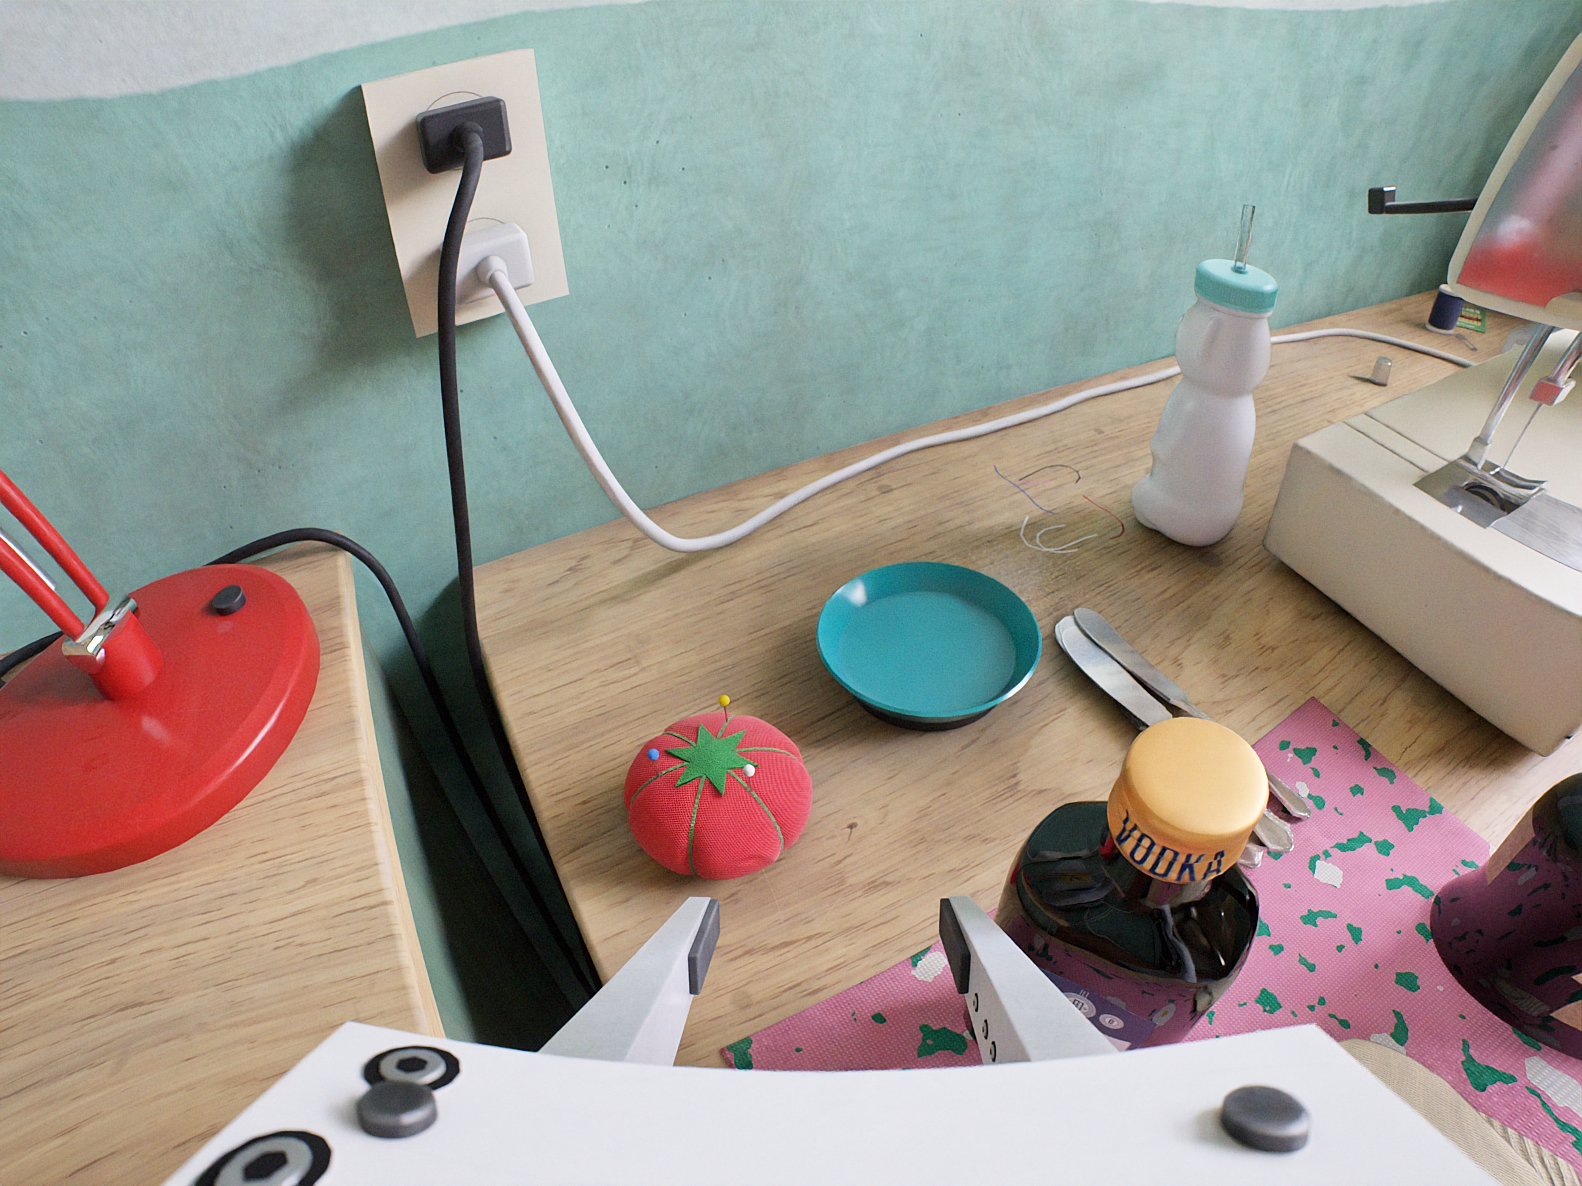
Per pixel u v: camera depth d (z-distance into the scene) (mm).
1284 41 493
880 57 387
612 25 324
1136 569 419
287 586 338
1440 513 321
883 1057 241
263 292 320
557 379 299
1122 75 454
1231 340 350
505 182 319
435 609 457
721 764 289
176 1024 199
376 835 257
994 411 551
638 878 299
